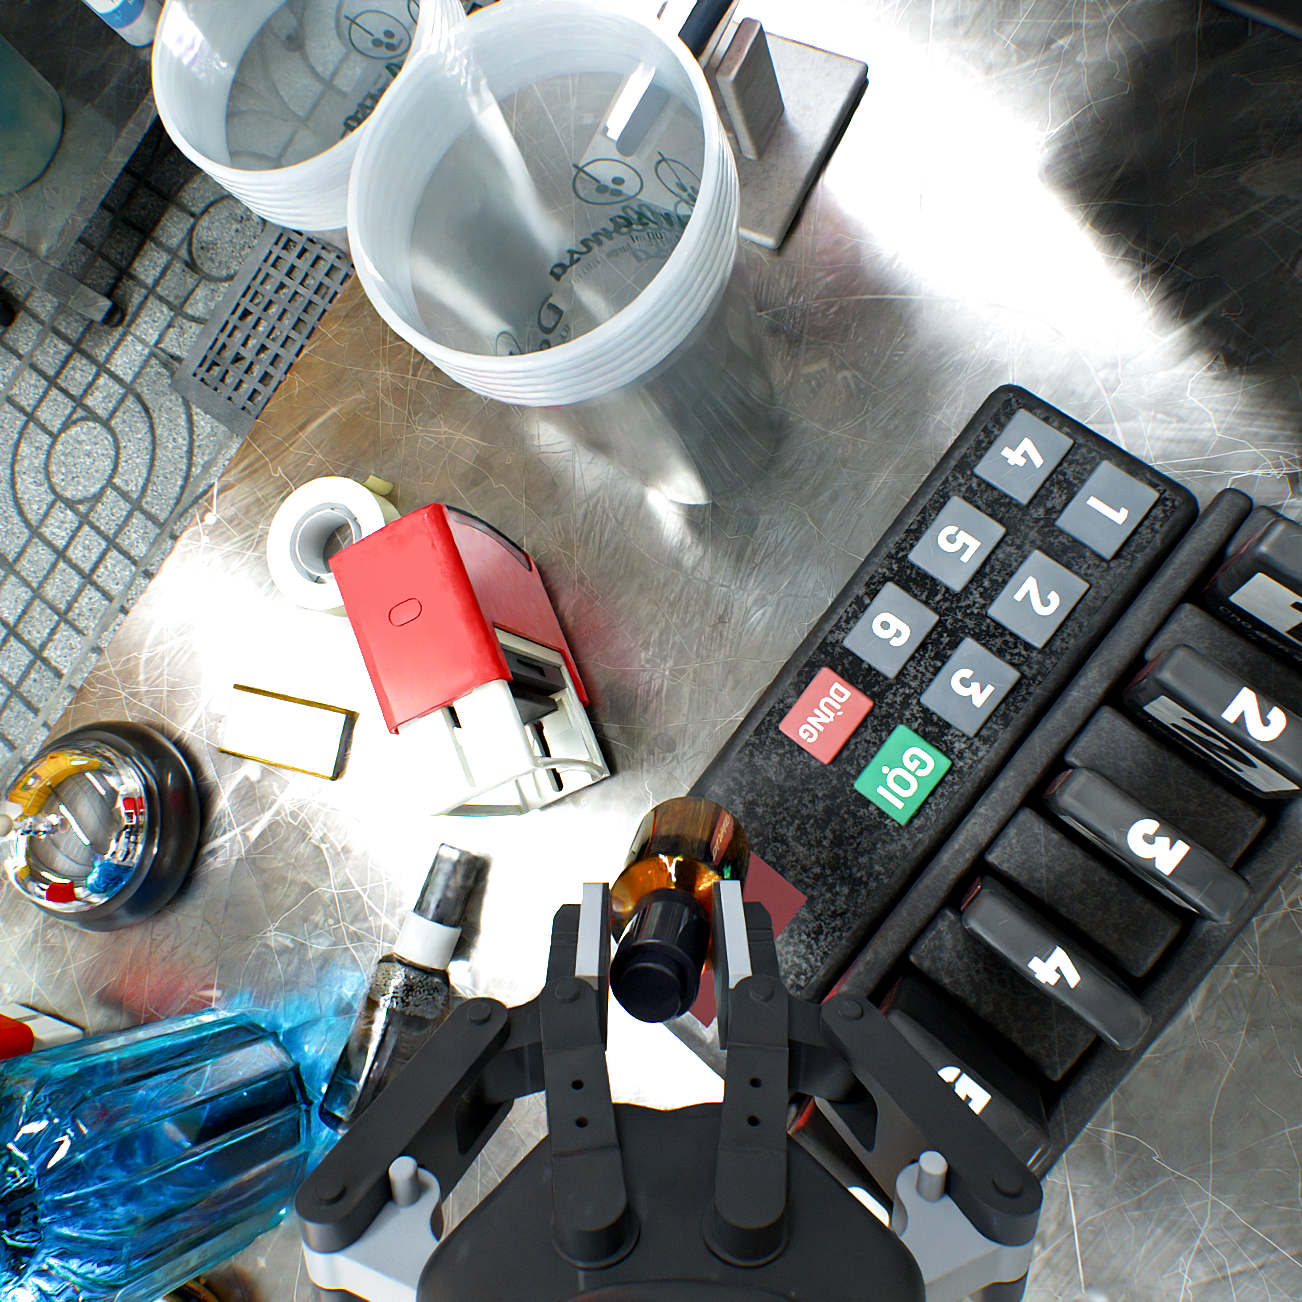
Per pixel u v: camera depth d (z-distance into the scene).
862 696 0.375
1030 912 0.299
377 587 0.362
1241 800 0.324
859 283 0.427
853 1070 0.225
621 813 0.425
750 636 0.420
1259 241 0.388
